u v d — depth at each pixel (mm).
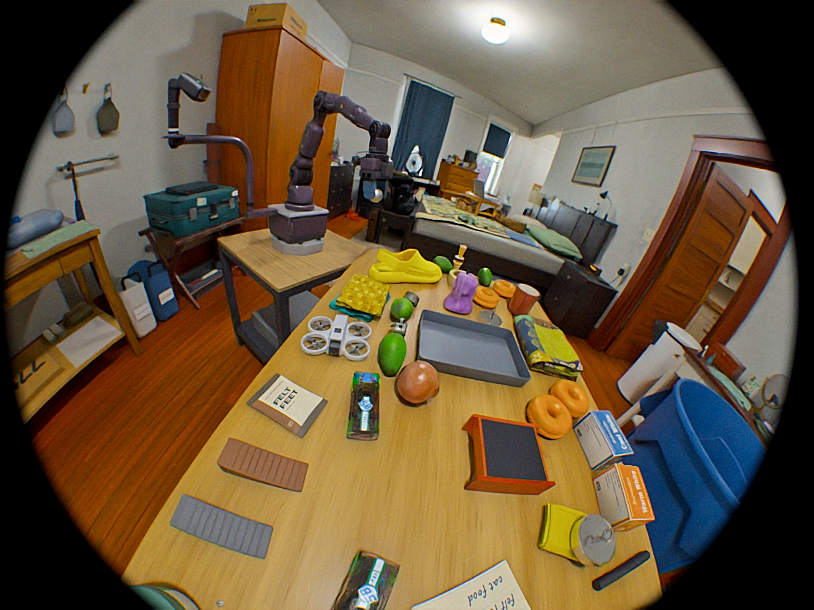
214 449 260
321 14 1966
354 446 324
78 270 795
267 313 1211
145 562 113
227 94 1366
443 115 4144
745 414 467
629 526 217
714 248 1314
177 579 117
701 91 905
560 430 369
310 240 1010
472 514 266
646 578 153
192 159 1456
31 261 365
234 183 1736
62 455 419
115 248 1062
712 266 1395
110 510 405
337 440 325
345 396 393
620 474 271
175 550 142
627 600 133
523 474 282
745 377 650
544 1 1158
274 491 243
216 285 1659
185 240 1162
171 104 376
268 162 1632
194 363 1082
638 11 744
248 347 1283
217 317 1406
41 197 503
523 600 164
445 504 275
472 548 227
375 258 911
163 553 133
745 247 1882
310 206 933
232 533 178
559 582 182
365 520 241
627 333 1894
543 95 3170
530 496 293
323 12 1974
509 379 478
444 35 2278
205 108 1362
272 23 1140
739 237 1173
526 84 3011
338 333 472
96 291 977
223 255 974
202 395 957
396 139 4056
